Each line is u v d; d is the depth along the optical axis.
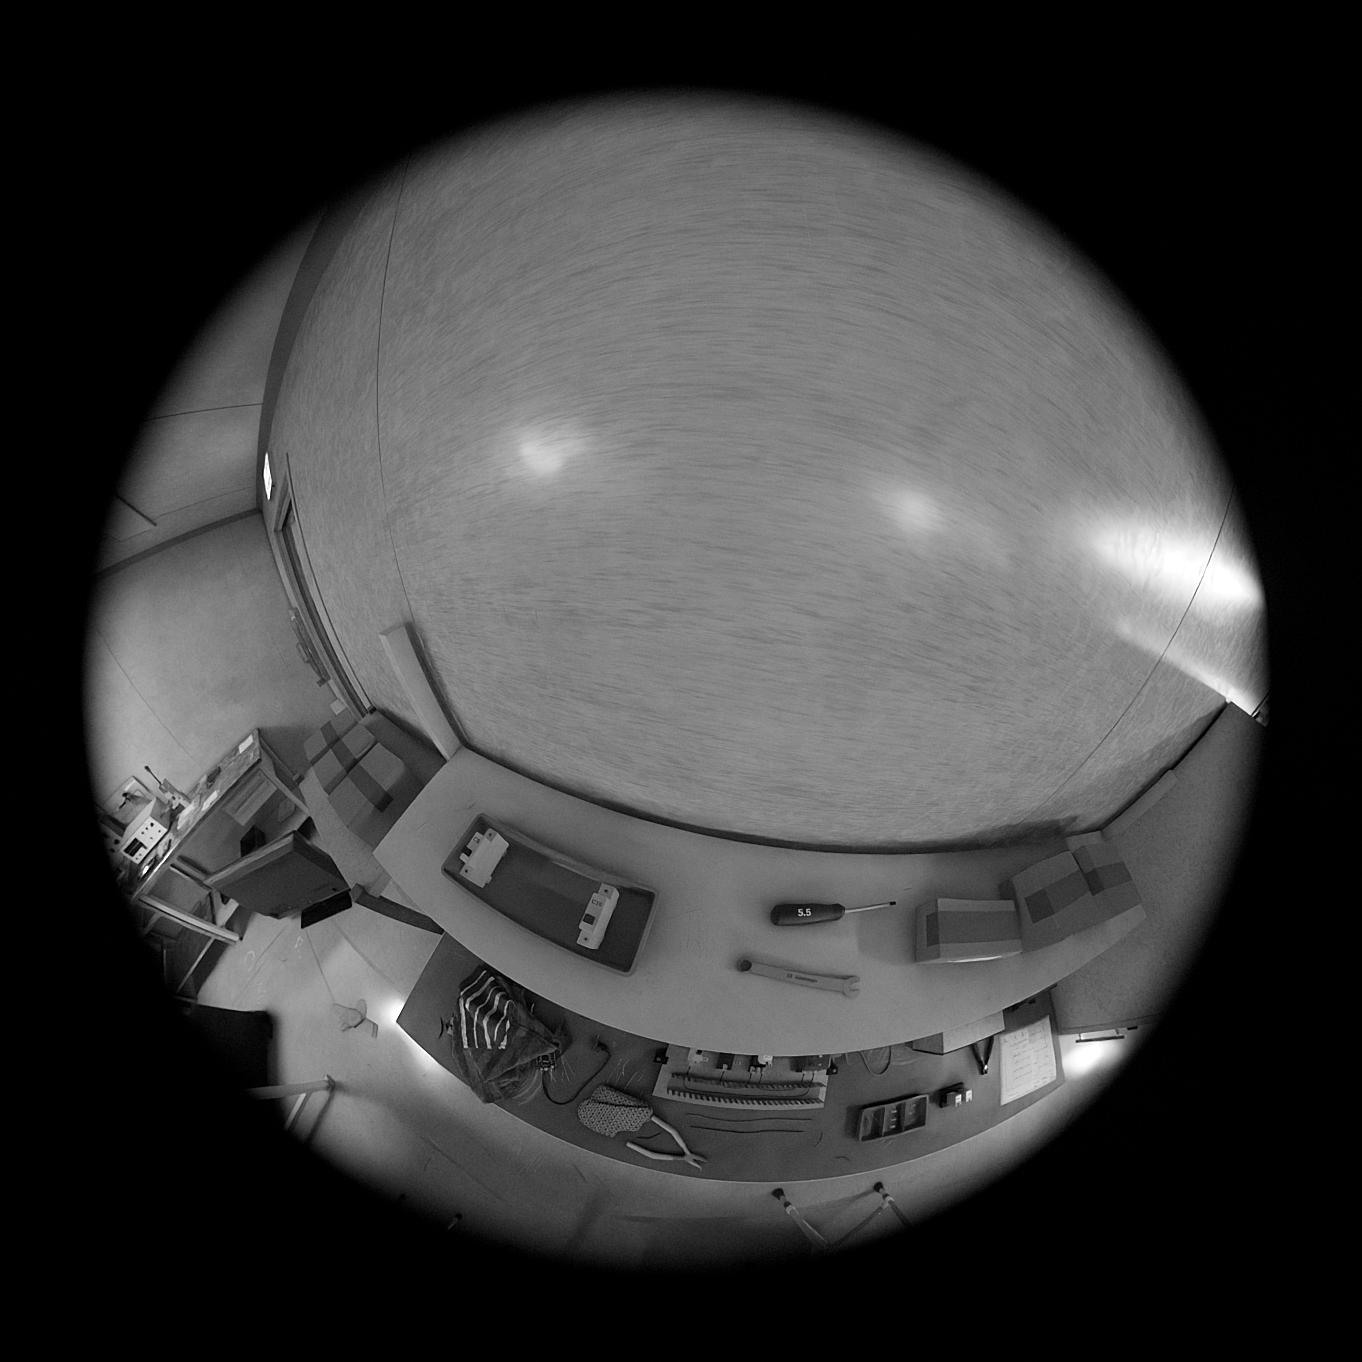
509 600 0.249
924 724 0.203
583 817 0.388
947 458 0.091
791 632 0.199
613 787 0.390
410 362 0.093
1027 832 0.235
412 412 0.134
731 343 0.092
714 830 0.392
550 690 0.306
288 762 0.880
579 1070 0.201
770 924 0.260
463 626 0.291
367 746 0.455
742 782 0.309
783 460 0.134
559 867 0.314
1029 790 0.192
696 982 0.202
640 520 0.180
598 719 0.310
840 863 0.321
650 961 0.224
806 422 0.114
